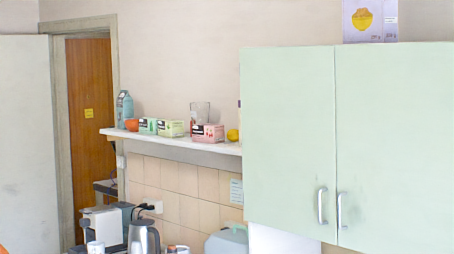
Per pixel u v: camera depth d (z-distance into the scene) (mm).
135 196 3473
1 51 3943
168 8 3108
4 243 4016
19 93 4028
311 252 2414
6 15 4093
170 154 3197
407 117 1681
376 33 1971
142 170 3397
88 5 3708
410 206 1697
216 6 2830
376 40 1973
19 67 4020
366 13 1998
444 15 1993
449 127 1591
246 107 2162
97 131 5812
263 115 2101
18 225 4068
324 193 1925
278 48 2023
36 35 4079
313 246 2419
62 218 4313
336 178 1890
